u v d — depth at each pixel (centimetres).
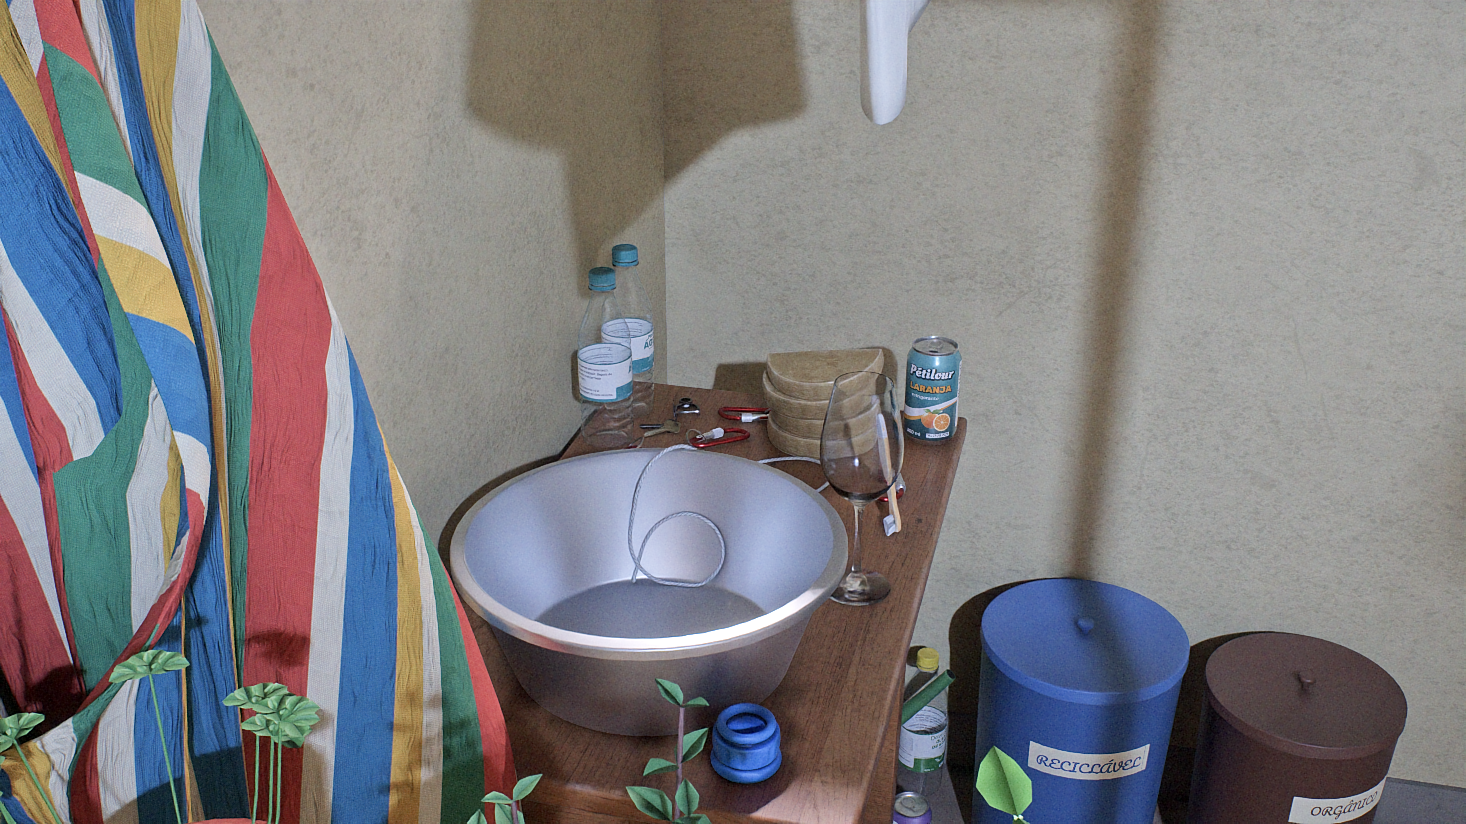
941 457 176.0
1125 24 190.2
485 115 151.5
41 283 75.2
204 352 87.9
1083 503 220.4
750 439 180.3
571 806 123.1
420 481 146.2
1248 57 188.0
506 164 158.3
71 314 76.5
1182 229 199.5
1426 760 223.7
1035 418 216.7
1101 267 204.6
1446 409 200.3
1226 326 203.5
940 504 165.7
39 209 74.6
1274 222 195.9
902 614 145.4
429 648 108.0
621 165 196.1
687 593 148.3
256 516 99.4
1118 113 195.2
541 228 170.4
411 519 105.7
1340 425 205.2
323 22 118.3
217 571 91.7
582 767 124.2
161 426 80.8
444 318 147.5
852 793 121.3
